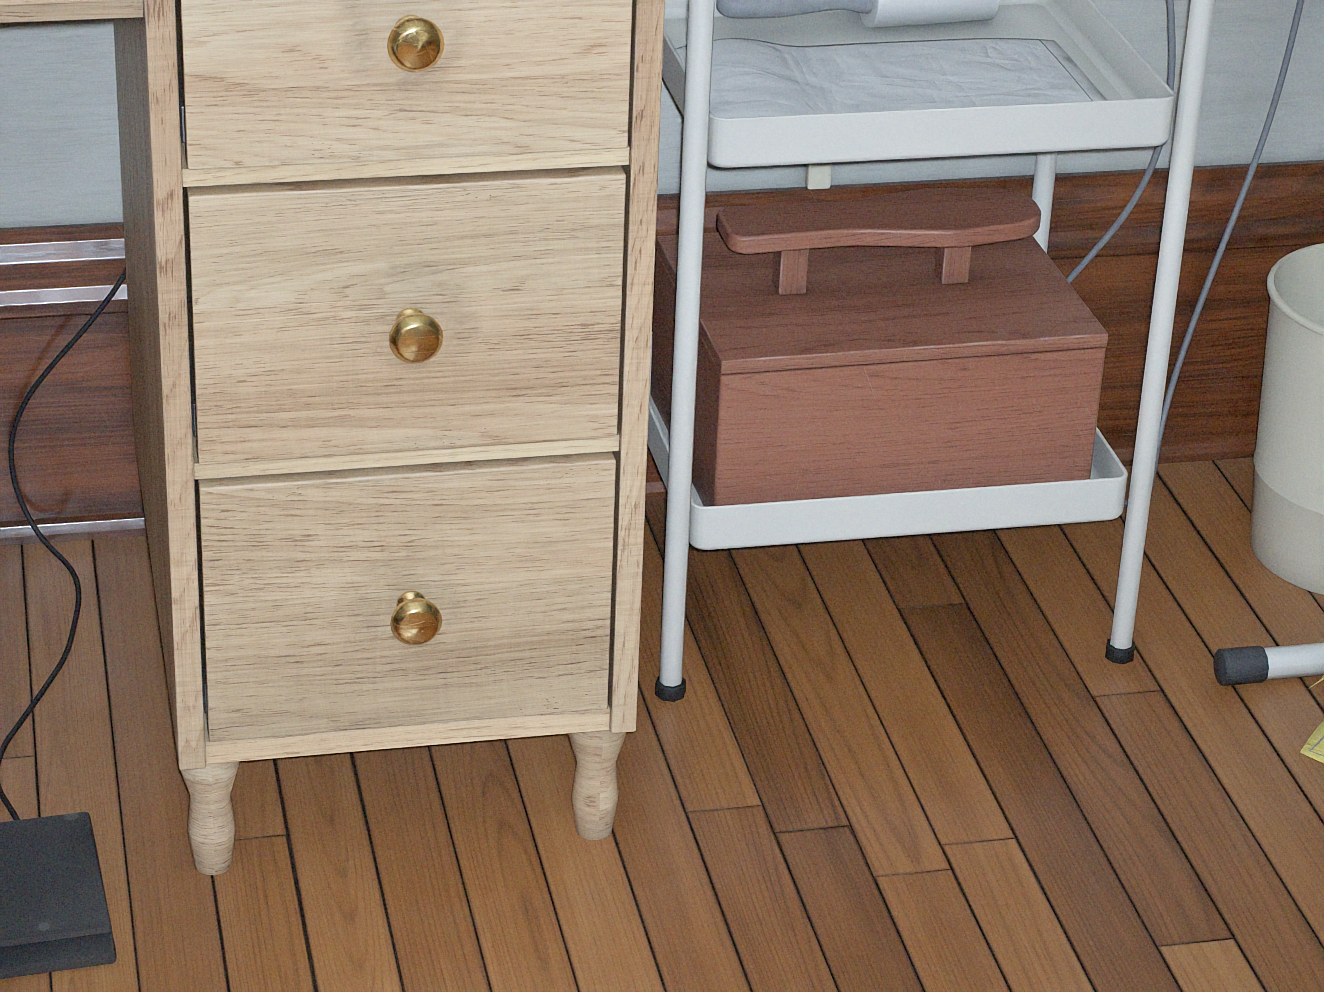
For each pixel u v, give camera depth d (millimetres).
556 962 2142
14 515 2590
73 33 2421
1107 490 2420
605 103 1968
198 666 2109
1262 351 2761
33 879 2142
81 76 2439
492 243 1999
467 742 2368
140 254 2184
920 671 2477
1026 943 2179
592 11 1936
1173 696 2458
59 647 2461
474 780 2325
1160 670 2490
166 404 2010
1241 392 2777
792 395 2356
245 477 2057
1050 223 2658
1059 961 2163
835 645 2505
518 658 2156
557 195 1992
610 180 1994
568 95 1960
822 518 2379
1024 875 2248
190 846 2212
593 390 2066
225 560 2071
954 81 2360
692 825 2286
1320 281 2637
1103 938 2187
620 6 1938
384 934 2162
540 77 1950
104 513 2606
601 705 2189
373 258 1987
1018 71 2380
